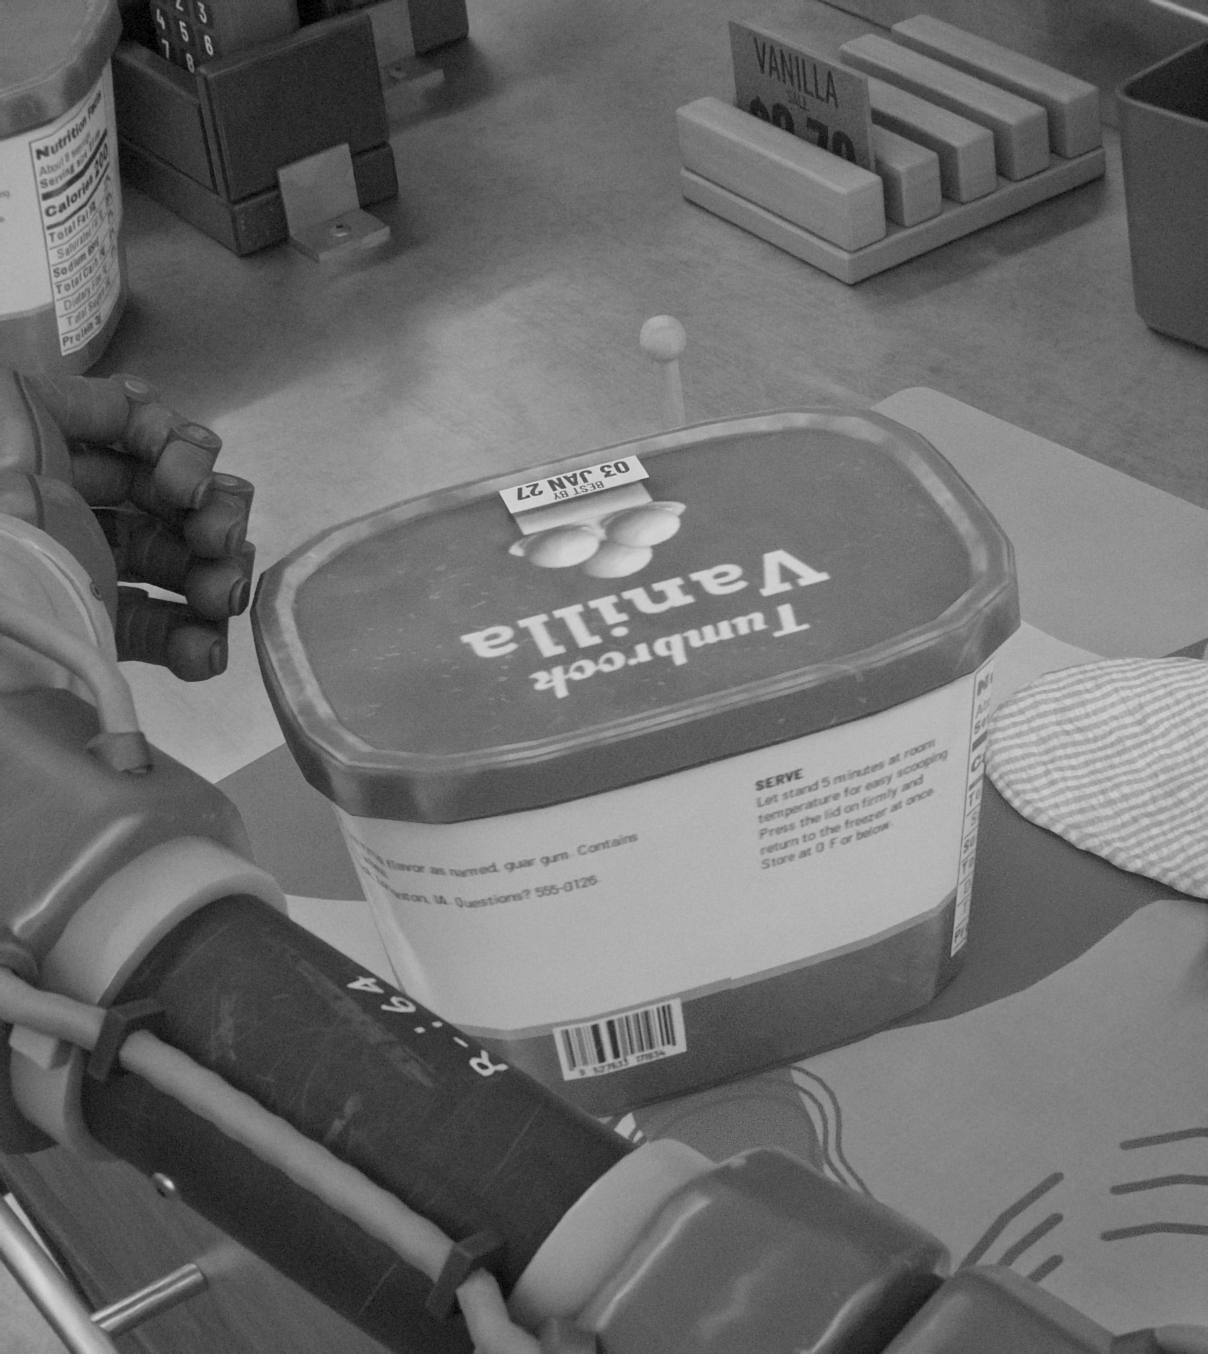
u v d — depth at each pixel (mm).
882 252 1029
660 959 679
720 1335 414
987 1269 429
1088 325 988
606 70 1202
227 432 999
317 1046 458
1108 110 1104
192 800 487
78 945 468
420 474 961
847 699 646
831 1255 422
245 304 1073
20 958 459
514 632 673
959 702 669
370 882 674
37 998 455
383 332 1042
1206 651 830
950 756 676
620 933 671
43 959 468
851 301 1020
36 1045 463
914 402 957
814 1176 446
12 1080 477
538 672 660
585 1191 442
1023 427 941
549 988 677
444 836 645
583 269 1062
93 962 466
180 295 1085
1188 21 1043
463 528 711
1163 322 969
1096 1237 658
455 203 1118
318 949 477
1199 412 936
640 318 1028
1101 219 1049
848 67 1091
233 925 474
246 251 1102
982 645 657
